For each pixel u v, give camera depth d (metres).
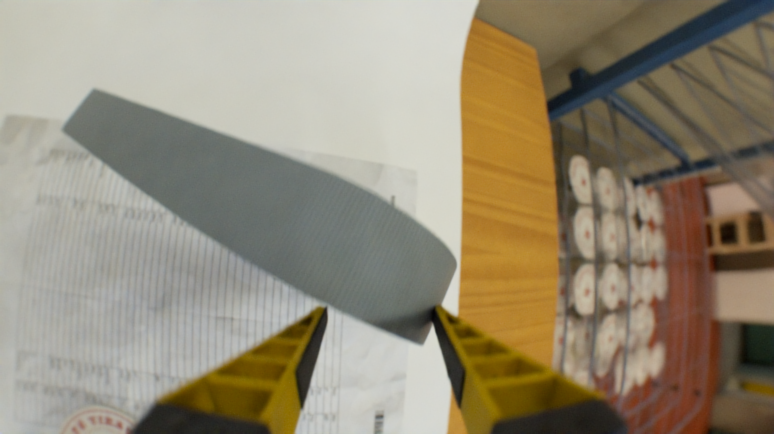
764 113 0.420
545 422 0.058
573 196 0.862
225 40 0.245
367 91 0.293
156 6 0.216
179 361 0.193
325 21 0.279
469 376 0.086
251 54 0.253
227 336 0.212
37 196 0.162
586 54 0.432
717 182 2.912
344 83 0.285
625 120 0.609
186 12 0.229
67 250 0.169
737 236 2.606
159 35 0.219
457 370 0.097
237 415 0.078
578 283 0.471
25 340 0.141
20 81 0.160
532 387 0.079
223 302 0.216
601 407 0.060
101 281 0.178
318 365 0.235
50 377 0.145
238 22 0.249
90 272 0.175
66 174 0.175
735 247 2.338
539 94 0.403
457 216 0.308
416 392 0.262
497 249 0.324
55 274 0.161
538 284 0.341
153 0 0.213
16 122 0.157
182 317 0.201
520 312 0.324
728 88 0.392
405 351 0.265
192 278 0.209
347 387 0.240
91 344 0.165
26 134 0.161
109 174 0.191
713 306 2.609
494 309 0.311
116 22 0.201
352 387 0.242
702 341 2.332
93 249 0.178
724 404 2.324
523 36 0.426
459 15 0.317
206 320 0.208
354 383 0.243
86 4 0.187
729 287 2.442
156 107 0.214
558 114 0.490
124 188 0.196
